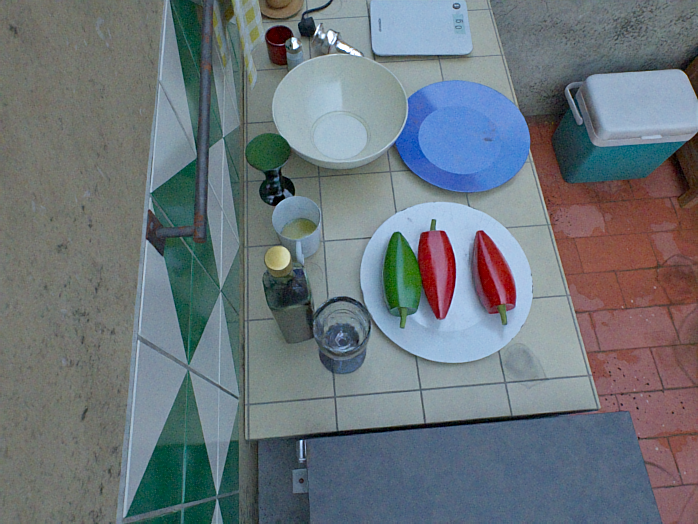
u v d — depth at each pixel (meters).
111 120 0.366
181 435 0.460
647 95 1.675
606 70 1.853
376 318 0.809
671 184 1.933
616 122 1.630
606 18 1.625
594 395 0.780
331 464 0.661
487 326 0.817
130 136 0.400
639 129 1.628
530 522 0.634
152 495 0.381
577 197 1.910
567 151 1.880
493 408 0.772
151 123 0.452
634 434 0.676
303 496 0.832
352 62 0.936
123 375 0.354
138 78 0.426
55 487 0.261
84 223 0.312
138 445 0.362
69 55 0.310
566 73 1.849
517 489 0.649
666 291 1.760
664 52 1.790
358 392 0.781
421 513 0.638
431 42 1.047
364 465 0.660
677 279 1.778
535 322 0.826
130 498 0.342
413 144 0.958
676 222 1.868
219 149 0.731
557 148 1.960
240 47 1.035
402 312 0.784
